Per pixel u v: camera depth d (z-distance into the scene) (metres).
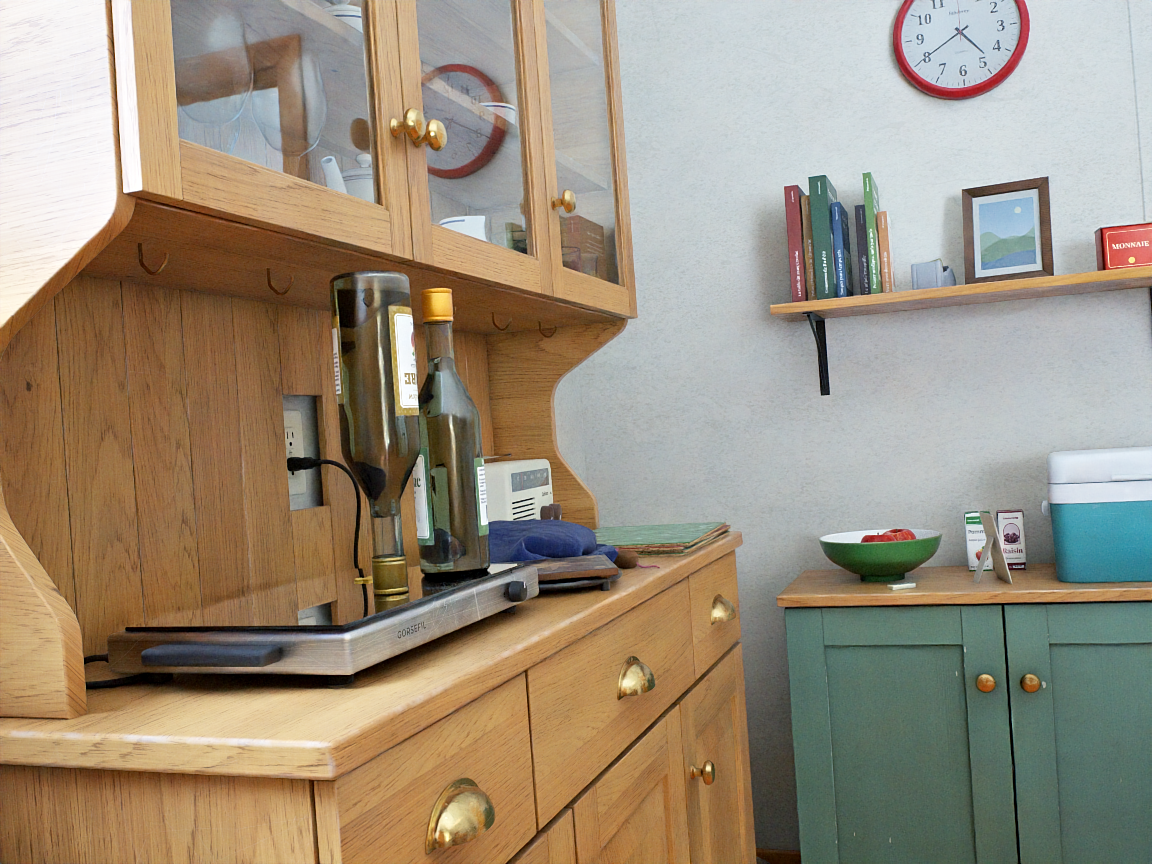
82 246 0.826
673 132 2.547
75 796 0.816
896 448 2.402
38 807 0.828
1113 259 2.108
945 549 2.374
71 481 1.104
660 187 2.561
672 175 2.551
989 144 2.324
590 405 2.630
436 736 0.882
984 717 2.008
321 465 1.545
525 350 2.046
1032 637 1.978
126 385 1.185
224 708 0.846
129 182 0.815
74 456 1.110
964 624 2.016
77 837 0.816
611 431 2.615
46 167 0.835
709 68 2.516
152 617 1.199
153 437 1.219
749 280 2.498
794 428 2.474
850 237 2.423
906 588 2.090
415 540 1.763
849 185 2.421
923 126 2.366
